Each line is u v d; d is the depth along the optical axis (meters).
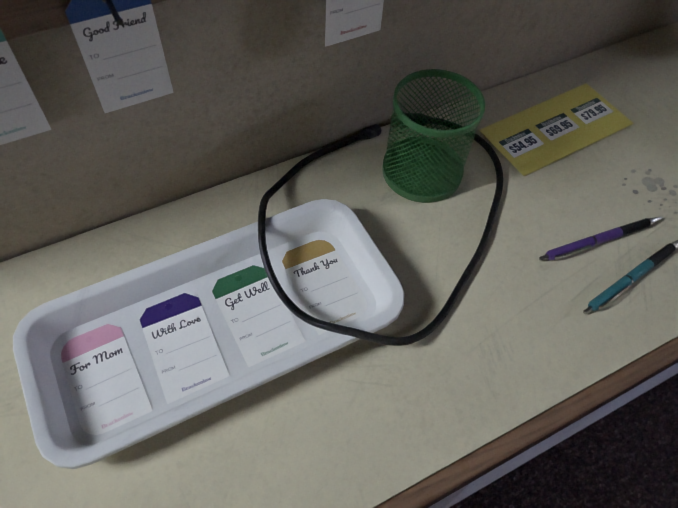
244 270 0.524
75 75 0.423
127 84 0.416
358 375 0.478
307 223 0.538
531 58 0.674
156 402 0.456
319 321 0.467
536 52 0.670
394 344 0.468
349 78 0.559
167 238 0.546
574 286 0.532
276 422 0.455
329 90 0.558
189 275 0.509
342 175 0.596
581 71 0.698
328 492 0.428
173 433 0.447
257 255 0.531
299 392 0.468
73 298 0.474
